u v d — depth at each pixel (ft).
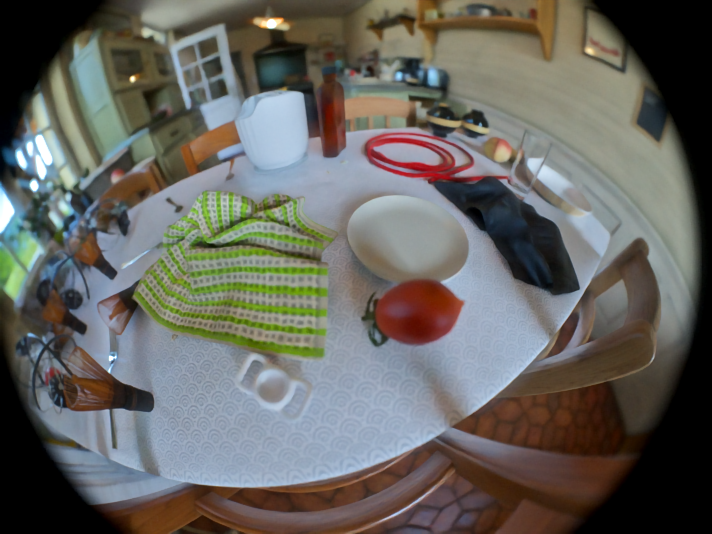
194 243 0.788
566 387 0.372
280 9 5.039
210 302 0.671
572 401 1.583
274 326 0.617
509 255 0.754
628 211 1.119
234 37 6.552
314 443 0.398
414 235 0.839
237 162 1.604
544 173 1.297
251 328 0.611
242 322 0.615
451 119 1.548
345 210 1.000
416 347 0.566
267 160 1.232
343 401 0.478
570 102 1.515
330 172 1.279
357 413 0.453
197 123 4.416
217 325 0.612
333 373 0.533
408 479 0.414
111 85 1.023
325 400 0.481
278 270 0.647
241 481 0.296
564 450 1.044
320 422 0.439
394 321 0.462
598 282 0.688
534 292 0.631
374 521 0.262
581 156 1.863
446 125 1.616
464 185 0.987
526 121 2.788
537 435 1.493
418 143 1.583
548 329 0.515
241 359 0.556
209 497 0.302
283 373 0.509
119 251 0.962
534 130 2.646
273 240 0.716
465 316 0.614
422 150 1.533
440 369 0.511
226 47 4.650
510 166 1.455
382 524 1.123
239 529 0.196
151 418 0.362
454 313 0.427
